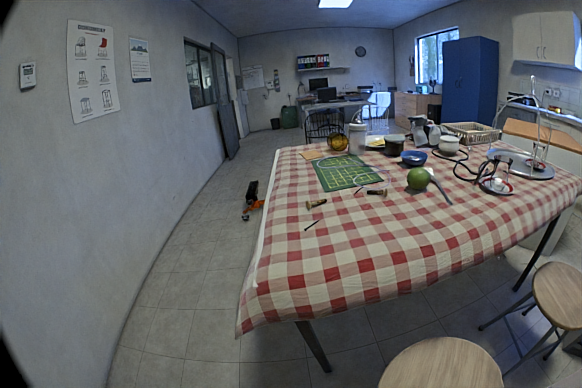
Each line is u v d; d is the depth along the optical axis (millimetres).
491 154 782
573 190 482
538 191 475
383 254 353
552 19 1094
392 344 771
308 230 433
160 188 1474
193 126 2247
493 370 299
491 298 884
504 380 470
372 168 711
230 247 1410
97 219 681
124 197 979
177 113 1841
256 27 3827
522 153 770
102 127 756
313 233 424
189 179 2063
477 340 696
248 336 803
